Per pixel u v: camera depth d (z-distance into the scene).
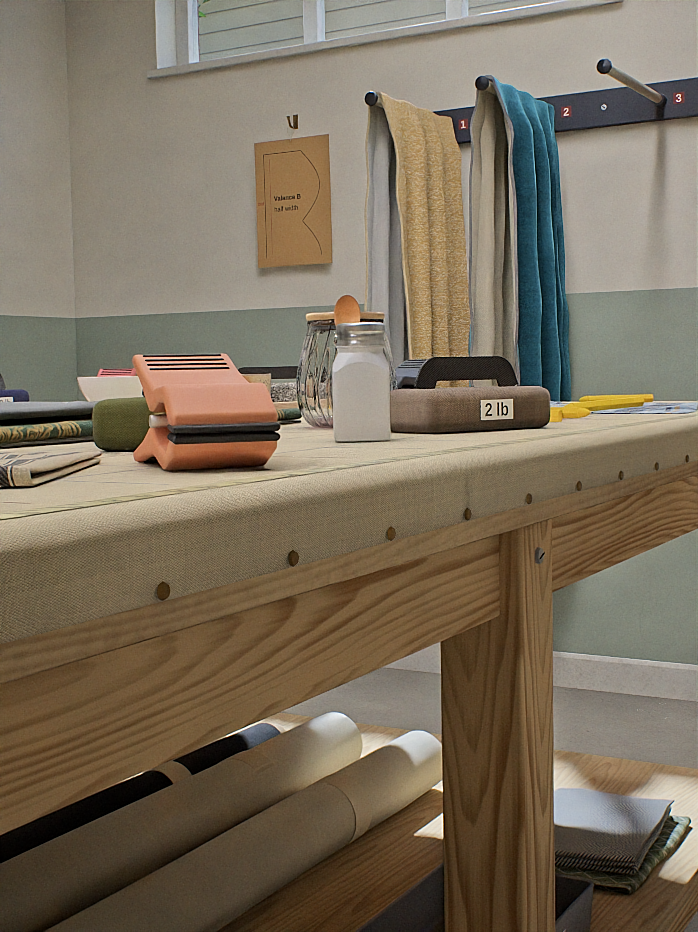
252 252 4.256
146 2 4.398
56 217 4.557
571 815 1.766
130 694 0.695
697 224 3.532
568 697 3.682
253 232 4.248
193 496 0.617
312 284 4.151
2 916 1.376
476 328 3.443
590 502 1.095
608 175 3.645
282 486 0.678
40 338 4.498
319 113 4.094
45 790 0.639
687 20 3.507
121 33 4.460
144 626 0.577
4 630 0.498
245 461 0.770
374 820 1.771
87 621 0.544
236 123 4.252
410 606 0.982
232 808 1.740
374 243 3.577
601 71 3.114
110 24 4.481
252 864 1.512
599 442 1.106
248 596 0.648
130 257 4.508
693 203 3.533
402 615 0.971
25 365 4.437
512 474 0.934
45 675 0.637
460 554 1.060
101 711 0.674
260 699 0.805
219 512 0.621
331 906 1.557
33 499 0.606
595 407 1.586
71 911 1.466
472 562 1.081
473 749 1.155
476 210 3.393
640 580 3.681
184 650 0.736
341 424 1.040
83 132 4.573
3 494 0.635
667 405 1.827
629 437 1.179
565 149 3.702
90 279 4.604
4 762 0.614
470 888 1.167
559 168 3.715
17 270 4.396
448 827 1.173
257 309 4.262
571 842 1.658
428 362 1.179
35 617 0.512
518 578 1.124
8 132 4.348
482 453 0.905
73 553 0.530
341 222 4.082
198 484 0.671
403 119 3.541
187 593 0.603
